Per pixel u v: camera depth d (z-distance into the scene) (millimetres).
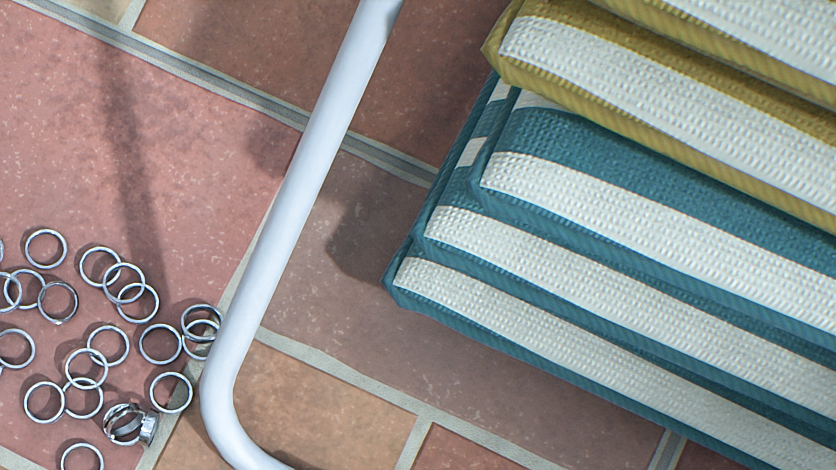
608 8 547
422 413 826
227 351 769
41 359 834
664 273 657
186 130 858
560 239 663
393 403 828
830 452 764
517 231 716
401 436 823
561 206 655
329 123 690
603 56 589
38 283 842
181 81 864
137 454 823
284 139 856
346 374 831
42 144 858
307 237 845
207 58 866
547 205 656
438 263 789
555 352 785
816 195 586
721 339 708
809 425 763
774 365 706
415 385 828
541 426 823
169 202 850
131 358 834
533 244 716
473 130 743
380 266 841
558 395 826
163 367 832
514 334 787
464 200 724
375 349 832
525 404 825
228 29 869
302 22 869
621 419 823
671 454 821
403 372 830
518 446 822
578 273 713
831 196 583
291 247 733
